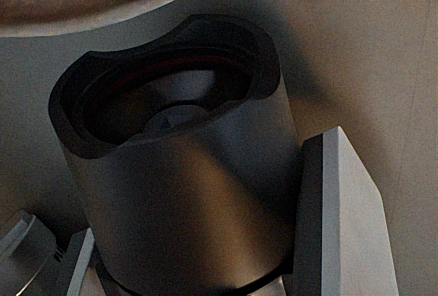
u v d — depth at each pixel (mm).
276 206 159
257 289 162
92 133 167
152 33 186
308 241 150
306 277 143
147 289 163
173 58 176
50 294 208
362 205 168
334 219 151
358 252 154
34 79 201
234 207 153
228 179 150
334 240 147
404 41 171
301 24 175
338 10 172
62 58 196
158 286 161
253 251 159
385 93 178
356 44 174
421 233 194
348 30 173
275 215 159
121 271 165
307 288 141
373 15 170
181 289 160
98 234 164
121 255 161
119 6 154
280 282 164
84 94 169
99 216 159
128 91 176
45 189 219
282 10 175
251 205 155
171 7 182
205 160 147
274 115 154
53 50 196
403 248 198
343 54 176
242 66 168
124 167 147
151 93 177
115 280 172
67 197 218
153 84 177
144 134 145
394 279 170
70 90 166
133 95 176
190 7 180
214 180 149
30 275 205
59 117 158
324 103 184
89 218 164
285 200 161
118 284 171
